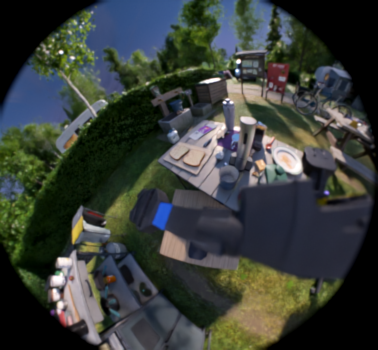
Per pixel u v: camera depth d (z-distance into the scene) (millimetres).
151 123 2214
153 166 1728
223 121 1930
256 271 463
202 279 589
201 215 96
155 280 656
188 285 574
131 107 1634
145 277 619
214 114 2238
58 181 1003
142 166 1834
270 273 394
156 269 747
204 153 542
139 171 1777
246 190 62
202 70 2236
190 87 2341
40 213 661
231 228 60
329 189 423
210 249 67
